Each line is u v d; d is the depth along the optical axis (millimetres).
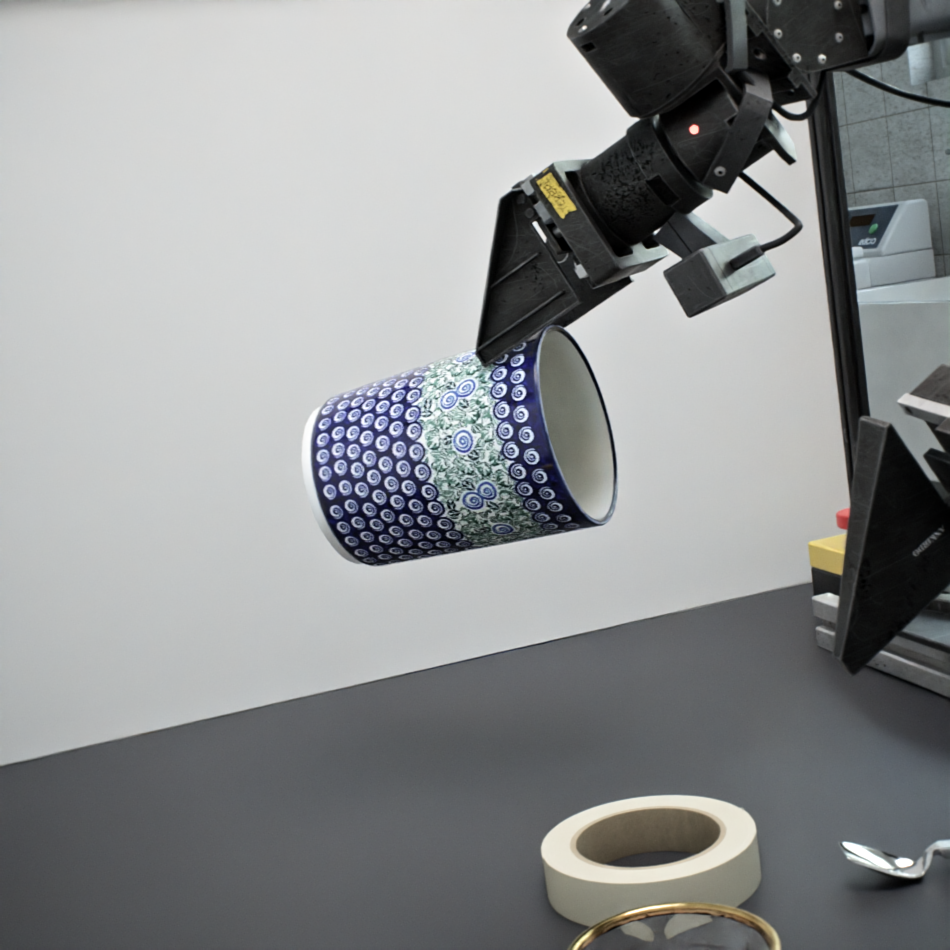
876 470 589
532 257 871
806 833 831
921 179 3135
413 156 1226
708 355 1324
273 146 1189
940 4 902
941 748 928
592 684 1159
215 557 1202
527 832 888
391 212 1224
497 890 814
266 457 1208
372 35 1207
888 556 598
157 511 1184
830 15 870
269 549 1215
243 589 1211
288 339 1206
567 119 1265
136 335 1168
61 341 1151
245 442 1202
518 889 812
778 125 865
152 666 1193
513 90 1248
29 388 1146
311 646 1233
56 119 1136
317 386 1216
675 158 855
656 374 1310
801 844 818
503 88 1245
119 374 1166
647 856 831
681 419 1321
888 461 588
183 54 1162
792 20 858
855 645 601
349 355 1223
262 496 1210
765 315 1339
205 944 798
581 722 1073
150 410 1176
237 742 1139
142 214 1162
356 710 1177
